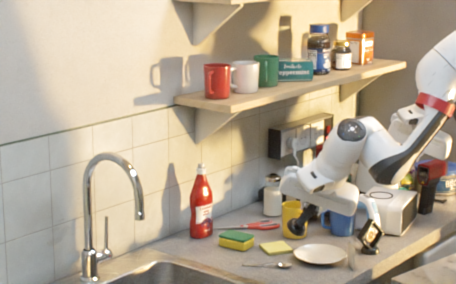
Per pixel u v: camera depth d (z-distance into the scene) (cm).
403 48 333.9
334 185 217.9
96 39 237.0
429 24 325.7
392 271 266.2
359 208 270.9
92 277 235.9
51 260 235.0
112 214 250.4
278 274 241.5
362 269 245.2
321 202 226.5
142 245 262.1
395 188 301.2
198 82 272.3
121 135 248.6
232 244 259.1
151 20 252.3
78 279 237.5
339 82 294.6
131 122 250.9
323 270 244.3
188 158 272.8
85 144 238.4
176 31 261.2
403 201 274.0
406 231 275.3
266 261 250.6
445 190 309.9
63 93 230.8
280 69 287.1
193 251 258.1
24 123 222.3
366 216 272.7
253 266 247.0
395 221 269.0
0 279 222.8
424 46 328.5
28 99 222.2
